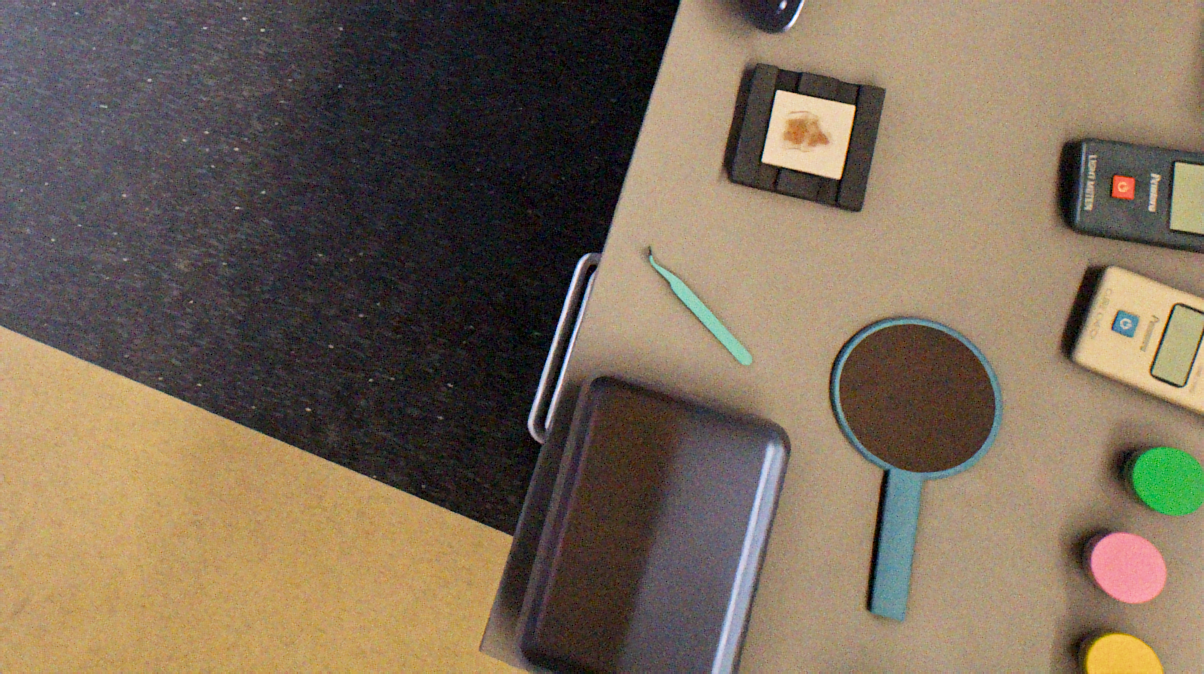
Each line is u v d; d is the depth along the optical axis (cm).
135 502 219.8
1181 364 107.2
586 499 118.9
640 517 117.4
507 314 210.7
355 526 209.3
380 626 204.8
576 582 117.5
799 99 120.4
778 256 119.6
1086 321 110.1
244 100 231.4
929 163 118.0
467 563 203.5
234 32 234.9
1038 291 113.3
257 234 225.0
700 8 126.7
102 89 239.3
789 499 114.8
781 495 115.0
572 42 218.1
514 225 213.7
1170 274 111.0
